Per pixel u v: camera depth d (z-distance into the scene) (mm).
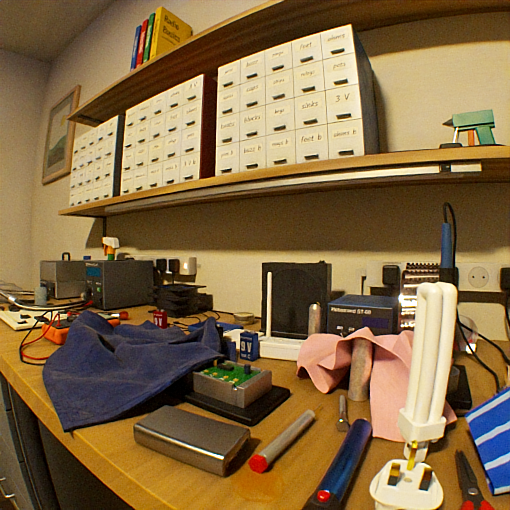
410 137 605
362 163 493
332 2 556
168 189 761
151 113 823
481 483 159
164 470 213
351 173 514
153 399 339
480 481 162
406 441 219
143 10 1180
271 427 285
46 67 1843
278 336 627
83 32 1556
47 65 1847
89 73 1441
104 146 968
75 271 1040
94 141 1011
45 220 1704
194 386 347
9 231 1753
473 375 360
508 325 458
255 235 840
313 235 745
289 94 578
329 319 519
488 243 519
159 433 235
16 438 510
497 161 380
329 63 526
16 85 1680
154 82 935
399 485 162
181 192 749
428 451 217
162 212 1055
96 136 1004
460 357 438
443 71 548
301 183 569
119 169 946
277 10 601
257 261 837
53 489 510
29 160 1840
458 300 555
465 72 519
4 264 1728
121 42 1268
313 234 745
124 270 896
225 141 670
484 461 166
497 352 434
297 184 575
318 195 736
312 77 548
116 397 305
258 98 619
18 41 1508
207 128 730
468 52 508
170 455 227
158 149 801
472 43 499
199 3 971
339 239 708
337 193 708
